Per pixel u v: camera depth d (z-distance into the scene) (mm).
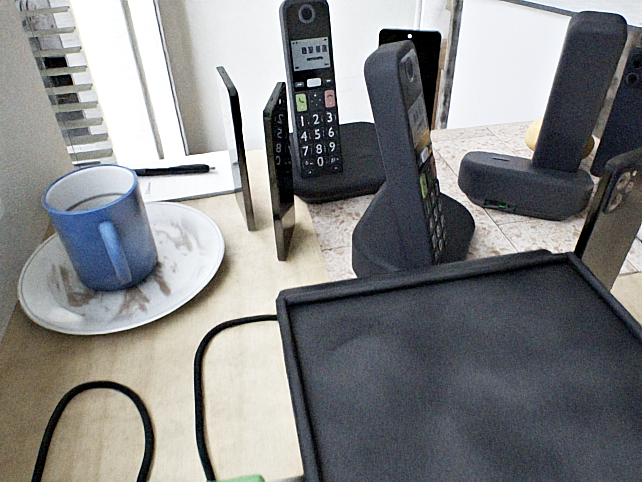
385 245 425
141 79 1773
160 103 1739
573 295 311
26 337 417
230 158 536
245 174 484
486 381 261
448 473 222
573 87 451
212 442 338
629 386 255
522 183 505
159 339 414
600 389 255
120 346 408
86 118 2057
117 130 1871
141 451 333
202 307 443
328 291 313
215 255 477
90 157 1984
